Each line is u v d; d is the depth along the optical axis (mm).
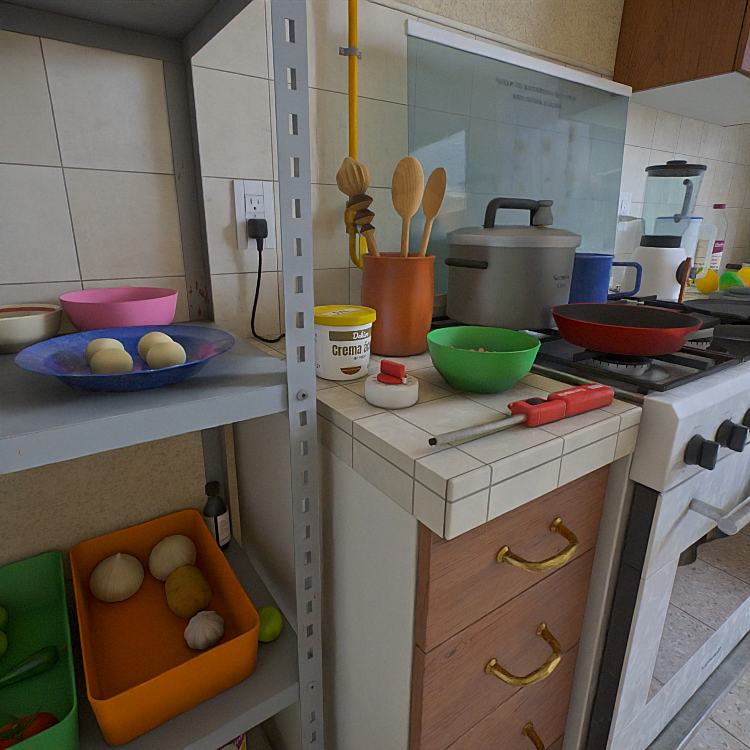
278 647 702
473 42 942
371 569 557
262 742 987
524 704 662
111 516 847
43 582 769
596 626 719
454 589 499
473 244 821
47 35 640
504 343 702
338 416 565
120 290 750
